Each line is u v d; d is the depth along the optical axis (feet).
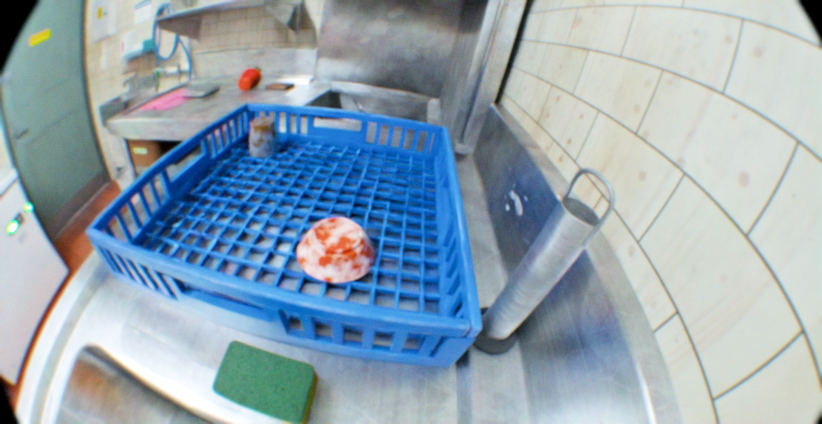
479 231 1.502
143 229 0.944
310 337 0.821
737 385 0.193
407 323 0.710
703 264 0.381
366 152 2.087
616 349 0.513
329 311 0.687
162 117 2.013
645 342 0.467
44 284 1.491
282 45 3.448
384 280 1.202
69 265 2.452
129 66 2.991
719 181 0.349
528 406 0.775
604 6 0.706
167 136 2.284
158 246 0.986
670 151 0.509
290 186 1.519
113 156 4.512
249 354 0.706
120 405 0.579
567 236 0.616
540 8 1.338
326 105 3.887
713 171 0.366
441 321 0.725
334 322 0.737
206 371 0.680
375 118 1.901
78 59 1.840
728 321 0.276
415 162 2.046
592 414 0.496
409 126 1.942
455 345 0.798
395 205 1.575
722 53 0.260
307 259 1.095
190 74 3.371
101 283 0.692
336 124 2.461
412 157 2.112
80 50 1.747
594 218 0.642
